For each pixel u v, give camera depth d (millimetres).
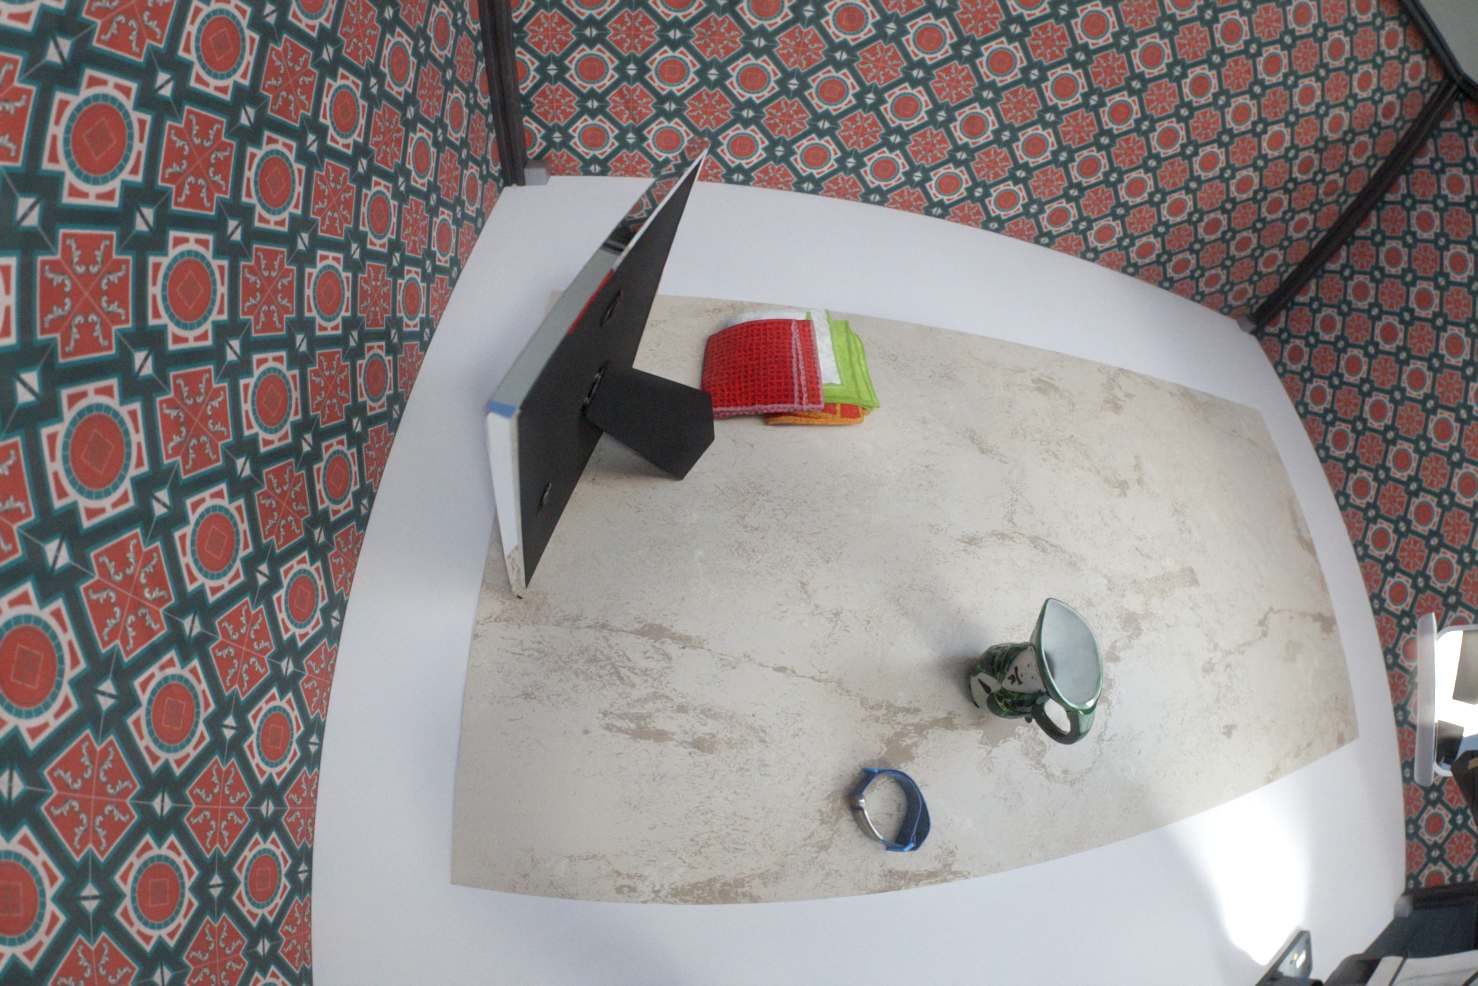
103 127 93
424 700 349
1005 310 616
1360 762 389
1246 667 432
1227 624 453
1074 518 483
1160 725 396
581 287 192
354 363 358
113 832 123
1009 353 575
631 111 561
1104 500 499
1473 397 302
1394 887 299
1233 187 528
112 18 67
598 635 386
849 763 365
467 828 314
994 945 310
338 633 356
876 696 388
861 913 319
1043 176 603
